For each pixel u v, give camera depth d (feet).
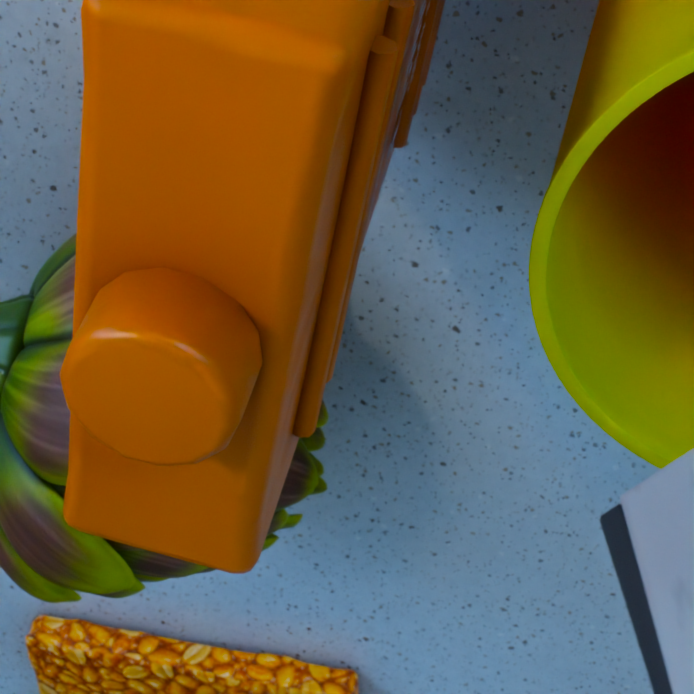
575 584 1.347
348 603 1.440
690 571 0.249
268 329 0.522
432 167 1.057
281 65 0.444
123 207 0.496
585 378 0.633
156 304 0.496
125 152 0.480
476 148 1.038
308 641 1.499
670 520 0.265
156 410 0.507
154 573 1.020
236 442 0.567
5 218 1.180
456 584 1.383
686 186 0.801
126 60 0.454
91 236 0.509
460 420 1.230
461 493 1.293
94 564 0.956
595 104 0.558
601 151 0.731
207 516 0.603
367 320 1.174
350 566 1.398
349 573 1.406
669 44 0.531
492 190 1.060
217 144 0.470
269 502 0.628
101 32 0.449
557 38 0.963
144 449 0.522
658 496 0.274
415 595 1.408
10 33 1.052
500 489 1.279
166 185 0.486
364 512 1.339
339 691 1.484
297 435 0.656
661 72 0.515
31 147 1.123
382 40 0.519
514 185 1.053
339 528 1.362
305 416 0.647
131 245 0.508
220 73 0.450
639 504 0.277
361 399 1.238
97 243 0.510
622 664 1.417
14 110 1.101
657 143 0.809
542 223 0.573
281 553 1.407
